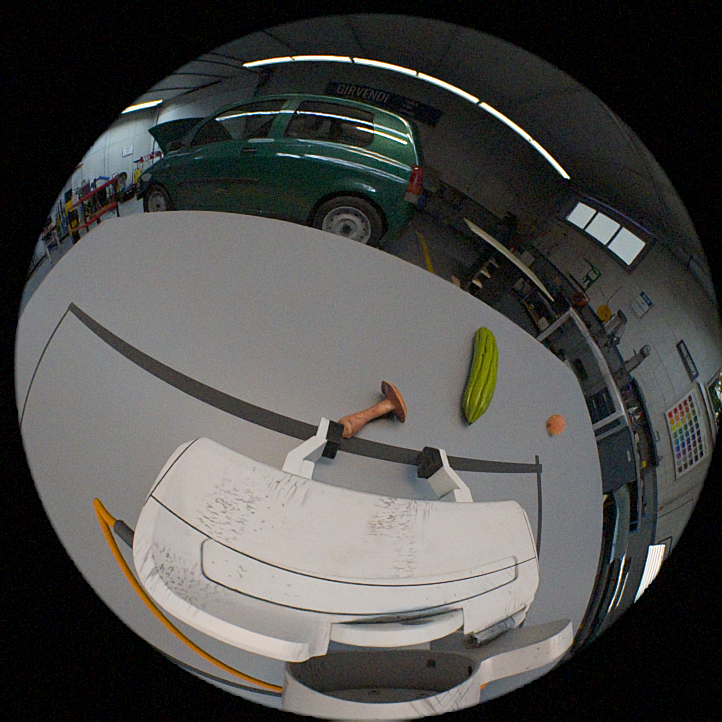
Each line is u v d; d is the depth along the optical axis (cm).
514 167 268.5
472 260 344.6
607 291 161.0
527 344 39.7
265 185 106.0
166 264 16.5
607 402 129.3
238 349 15.6
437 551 6.0
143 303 13.0
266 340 17.1
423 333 25.3
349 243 32.2
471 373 22.2
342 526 6.1
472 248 427.2
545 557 12.8
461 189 377.1
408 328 24.7
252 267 21.3
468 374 24.5
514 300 323.4
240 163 84.3
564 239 245.2
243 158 81.0
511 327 40.0
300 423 14.6
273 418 14.0
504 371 28.7
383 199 117.8
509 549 6.2
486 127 198.4
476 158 288.2
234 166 85.2
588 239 183.0
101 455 5.1
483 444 19.6
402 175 102.0
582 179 134.6
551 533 15.3
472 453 18.5
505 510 8.5
